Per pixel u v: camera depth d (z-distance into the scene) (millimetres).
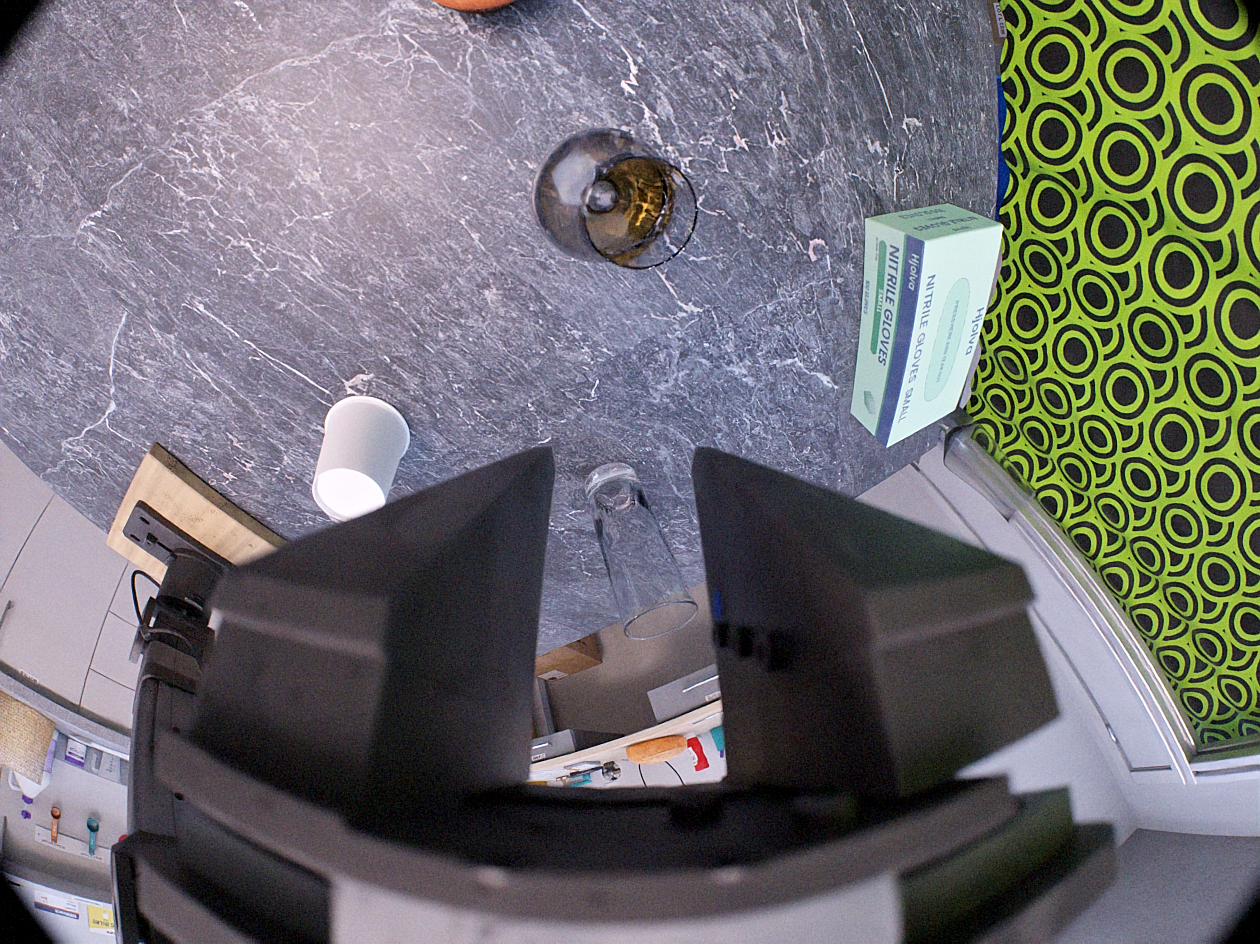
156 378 167
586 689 1843
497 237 220
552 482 118
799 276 302
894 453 553
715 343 326
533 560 90
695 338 317
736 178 234
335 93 124
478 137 174
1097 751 709
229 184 126
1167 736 150
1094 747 728
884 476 591
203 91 79
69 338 101
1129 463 251
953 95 199
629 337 299
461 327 252
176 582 215
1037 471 423
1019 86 171
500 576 64
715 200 242
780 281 301
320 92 120
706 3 143
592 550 470
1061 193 214
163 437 194
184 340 166
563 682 1905
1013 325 368
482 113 165
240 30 67
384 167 166
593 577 512
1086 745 756
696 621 1879
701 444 404
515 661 69
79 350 112
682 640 1843
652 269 267
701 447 118
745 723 64
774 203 253
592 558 481
